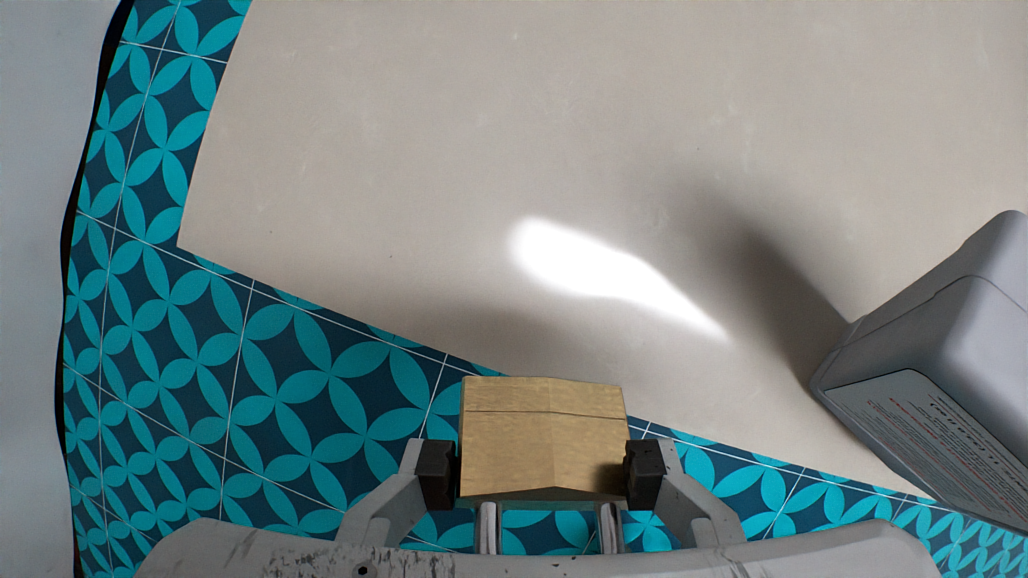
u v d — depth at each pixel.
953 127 0.243
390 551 0.094
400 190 0.257
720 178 0.254
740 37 0.239
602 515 0.134
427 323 0.269
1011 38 0.226
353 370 0.275
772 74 0.242
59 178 0.239
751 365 0.272
